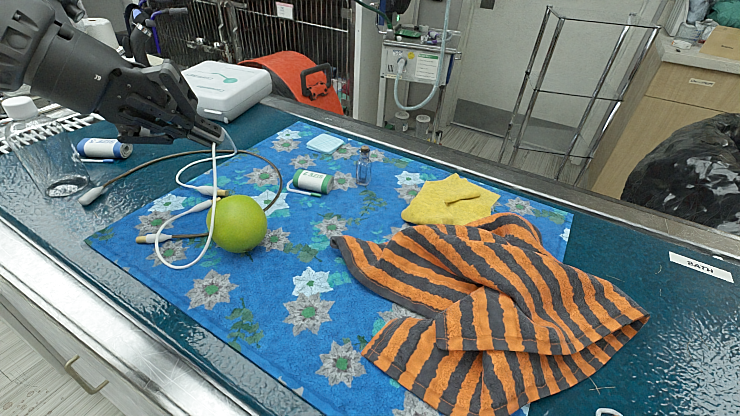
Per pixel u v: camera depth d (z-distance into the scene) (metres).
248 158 0.612
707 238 0.568
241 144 0.655
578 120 2.461
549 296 0.366
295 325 0.369
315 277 0.419
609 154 1.884
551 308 0.369
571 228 0.522
